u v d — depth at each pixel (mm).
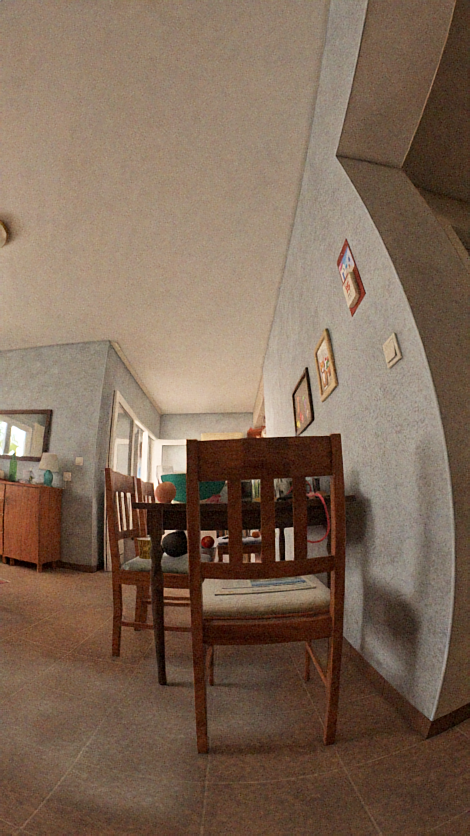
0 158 1126
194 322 3141
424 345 675
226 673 913
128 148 1309
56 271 2231
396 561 750
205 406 5775
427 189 1355
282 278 2484
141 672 881
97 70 792
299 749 421
